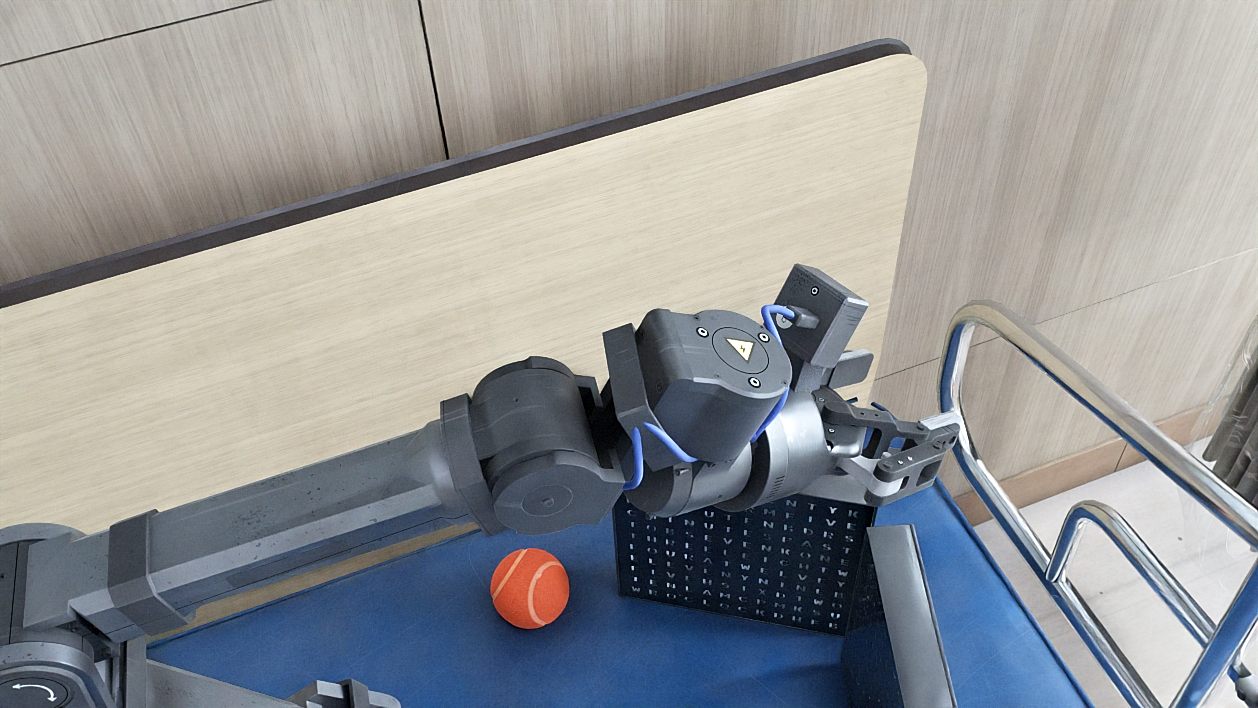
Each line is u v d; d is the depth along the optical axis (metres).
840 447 0.730
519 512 0.638
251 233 0.924
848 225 1.161
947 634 1.070
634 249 1.076
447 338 1.066
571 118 1.113
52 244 1.004
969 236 1.458
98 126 0.947
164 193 1.010
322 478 0.649
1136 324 1.749
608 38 1.067
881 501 0.725
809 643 1.068
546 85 1.077
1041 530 1.988
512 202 0.987
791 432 0.704
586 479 0.630
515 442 0.625
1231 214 1.639
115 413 0.985
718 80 1.146
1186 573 1.933
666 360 0.617
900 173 1.137
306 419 1.071
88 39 0.896
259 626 1.092
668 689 1.047
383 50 0.993
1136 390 1.889
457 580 1.114
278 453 1.087
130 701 0.703
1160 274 1.678
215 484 1.084
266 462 1.089
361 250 0.964
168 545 0.642
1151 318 1.753
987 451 1.847
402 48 0.998
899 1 1.161
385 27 0.979
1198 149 1.508
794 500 0.937
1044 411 1.826
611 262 1.077
